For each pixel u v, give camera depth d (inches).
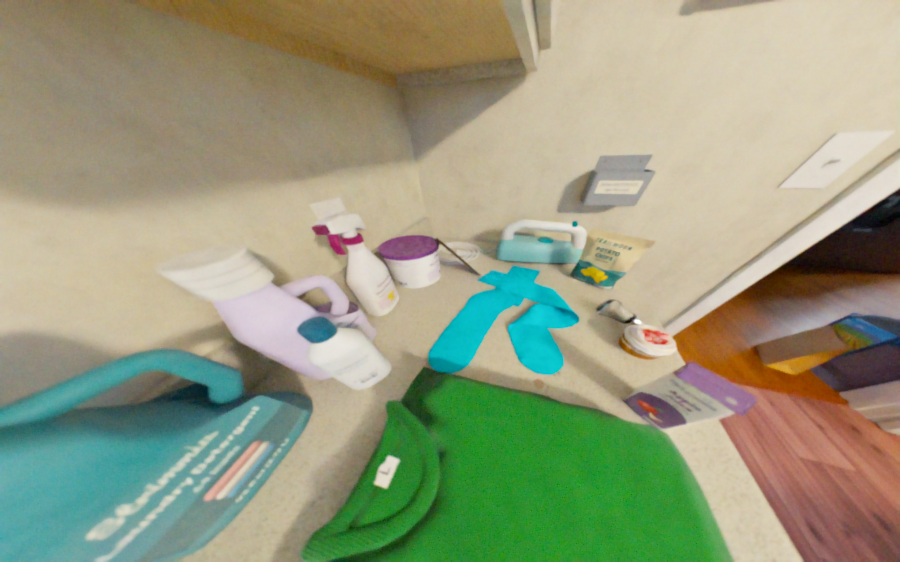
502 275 21.89
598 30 14.46
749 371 43.88
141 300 8.59
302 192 13.54
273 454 9.01
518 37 10.60
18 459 4.22
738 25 12.94
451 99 19.40
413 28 10.92
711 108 15.64
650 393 9.49
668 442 8.07
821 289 64.96
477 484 7.50
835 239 68.12
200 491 6.77
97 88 6.85
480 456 8.15
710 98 15.31
